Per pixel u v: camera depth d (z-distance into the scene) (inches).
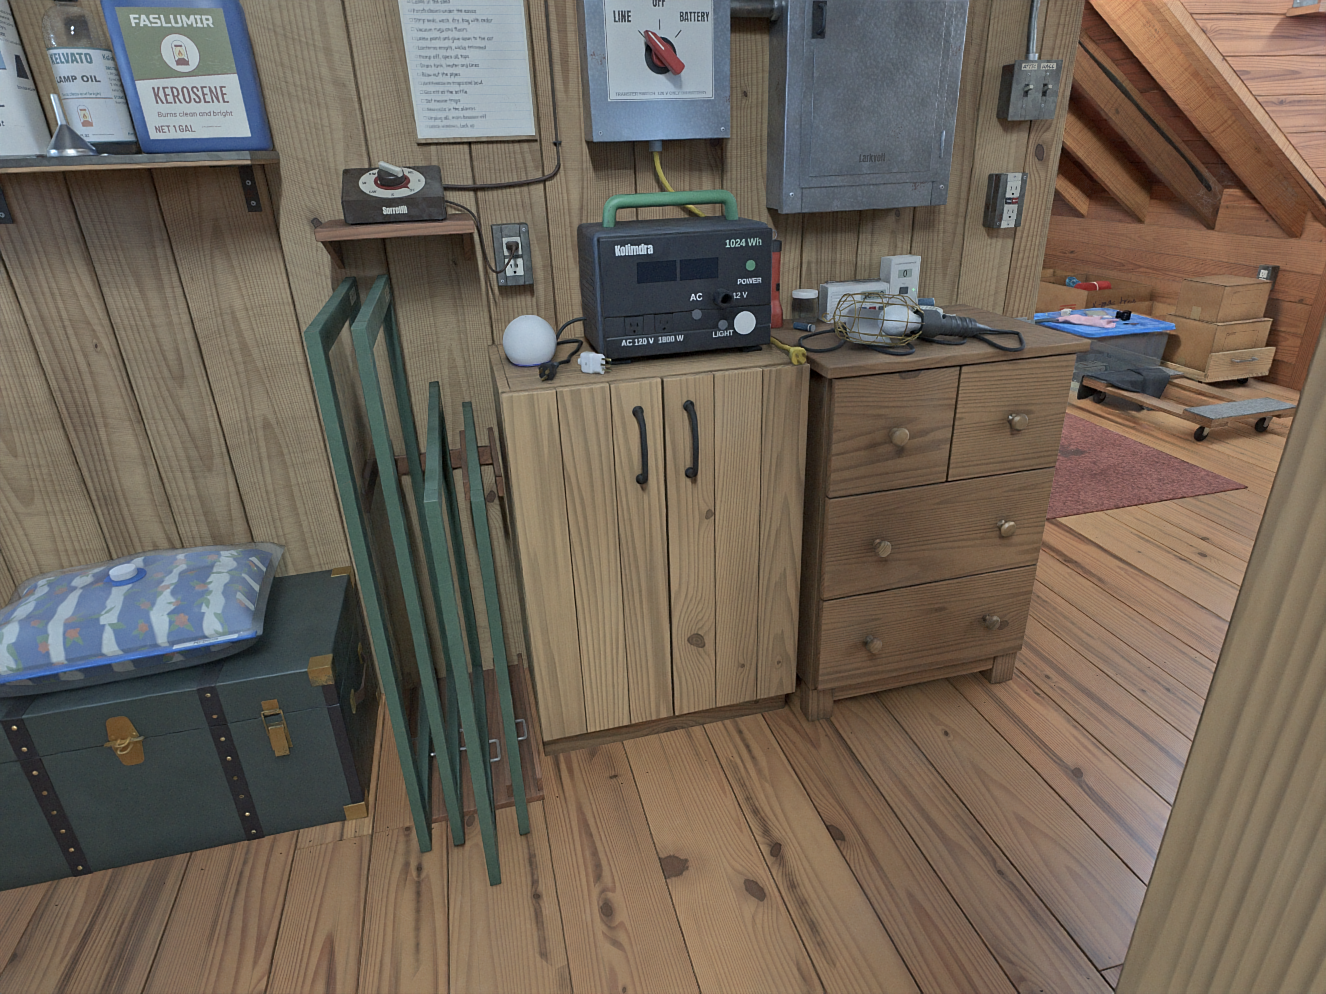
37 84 51.44
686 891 54.41
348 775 59.55
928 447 60.46
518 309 64.73
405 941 51.63
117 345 58.58
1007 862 55.73
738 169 64.78
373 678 72.72
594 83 55.73
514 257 61.26
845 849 57.19
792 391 57.06
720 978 48.66
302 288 60.07
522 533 56.08
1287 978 7.92
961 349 58.66
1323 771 7.28
